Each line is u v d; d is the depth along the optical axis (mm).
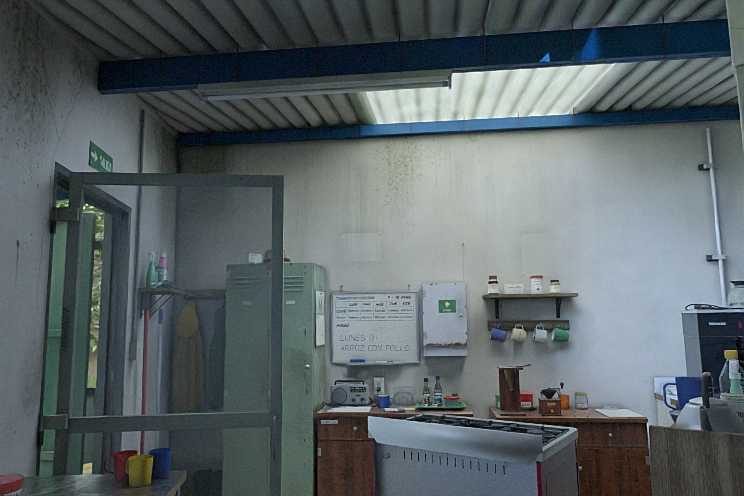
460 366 3847
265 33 2432
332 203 4098
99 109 2705
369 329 3940
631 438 3290
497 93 3422
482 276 3907
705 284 3731
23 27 1993
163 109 3590
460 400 3819
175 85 2638
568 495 2551
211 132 4302
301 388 3533
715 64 3016
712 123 3857
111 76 2680
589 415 3402
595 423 3323
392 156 4090
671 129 3884
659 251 3791
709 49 2369
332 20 2351
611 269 3812
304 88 2604
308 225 4098
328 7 2237
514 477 2383
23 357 1996
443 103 3655
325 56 2566
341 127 4095
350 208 4077
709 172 3818
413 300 3930
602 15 2378
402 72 2514
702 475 1558
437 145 4062
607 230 3848
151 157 3578
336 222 4076
